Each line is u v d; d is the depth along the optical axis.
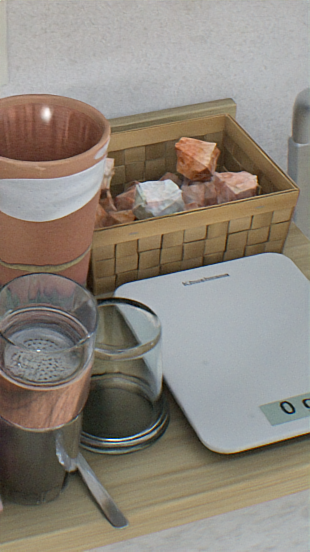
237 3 1.270
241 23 1.282
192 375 1.000
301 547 1.007
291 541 0.999
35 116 1.041
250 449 0.948
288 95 1.340
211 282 1.107
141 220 1.095
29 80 1.240
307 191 1.338
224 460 0.939
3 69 1.215
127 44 1.254
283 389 0.980
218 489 0.913
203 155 1.200
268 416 0.953
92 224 1.011
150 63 1.271
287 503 0.974
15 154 1.049
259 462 0.935
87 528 0.888
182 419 0.981
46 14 1.213
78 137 1.032
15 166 0.945
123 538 0.905
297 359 1.011
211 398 0.975
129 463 0.940
